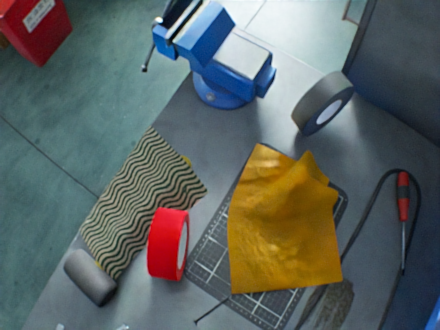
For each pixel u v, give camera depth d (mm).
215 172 744
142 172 738
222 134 771
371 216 701
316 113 659
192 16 734
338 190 719
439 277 649
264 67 712
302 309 649
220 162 750
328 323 637
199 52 698
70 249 699
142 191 713
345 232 693
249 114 784
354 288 656
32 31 1658
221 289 664
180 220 609
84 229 708
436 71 656
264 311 648
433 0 523
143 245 694
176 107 796
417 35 621
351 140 757
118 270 664
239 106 783
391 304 633
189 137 771
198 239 700
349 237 689
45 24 1722
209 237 698
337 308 645
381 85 809
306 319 641
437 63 638
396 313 633
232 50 716
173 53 769
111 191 732
